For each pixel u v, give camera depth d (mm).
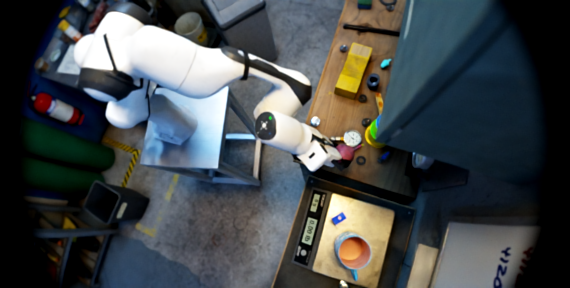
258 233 1774
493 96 204
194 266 1767
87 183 1832
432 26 252
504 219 381
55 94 1582
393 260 792
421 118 298
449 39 190
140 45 390
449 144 338
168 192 1935
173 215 1883
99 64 404
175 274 1765
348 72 975
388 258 795
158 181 1969
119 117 692
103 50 405
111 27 413
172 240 1835
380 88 989
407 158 908
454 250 513
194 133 1055
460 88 214
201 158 1022
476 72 186
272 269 1701
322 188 880
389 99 408
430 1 284
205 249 1790
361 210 797
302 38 2140
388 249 803
